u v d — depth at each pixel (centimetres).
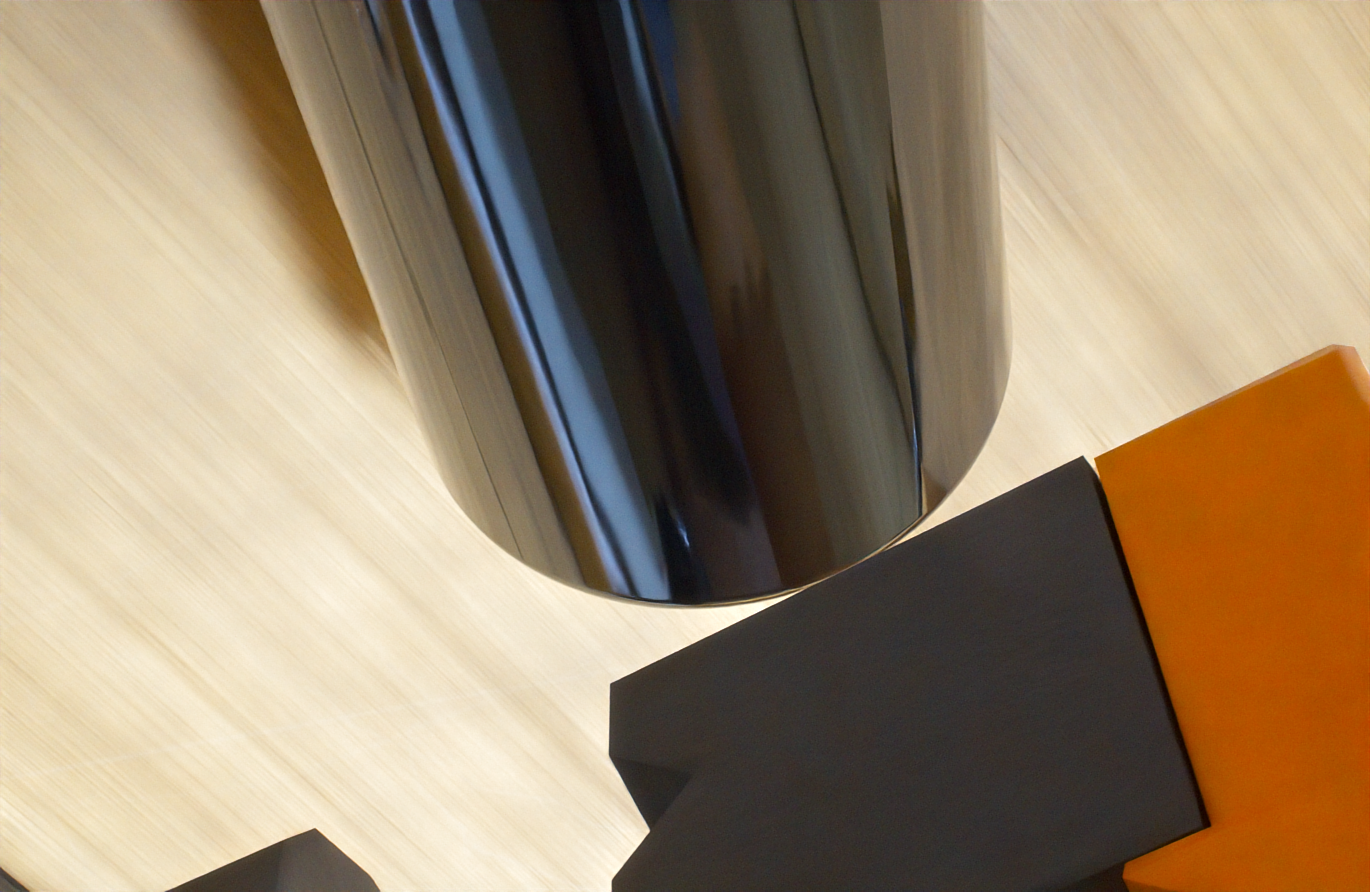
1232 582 6.1
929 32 16.0
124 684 21.6
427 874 22.8
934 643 6.5
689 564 17.8
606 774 22.5
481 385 17.1
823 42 15.4
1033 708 6.1
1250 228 20.8
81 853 22.3
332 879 7.2
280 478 20.8
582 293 16.2
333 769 22.2
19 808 22.0
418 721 22.1
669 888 6.2
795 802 6.2
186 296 20.0
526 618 21.7
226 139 19.4
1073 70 19.9
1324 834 5.3
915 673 6.4
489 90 15.2
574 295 16.2
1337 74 20.2
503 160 15.6
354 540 21.2
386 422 20.7
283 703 21.8
